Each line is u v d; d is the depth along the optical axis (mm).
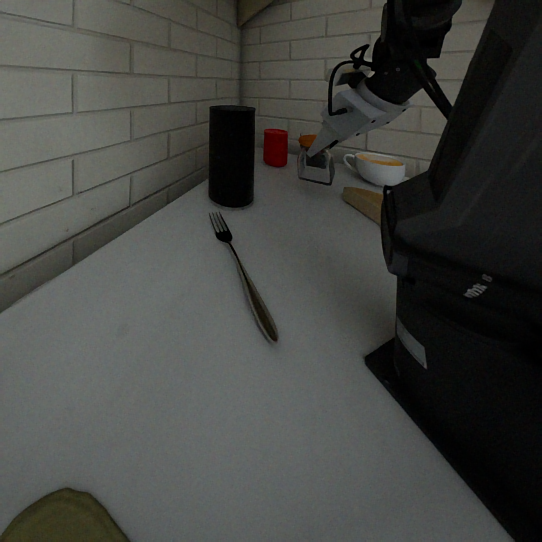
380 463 137
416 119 589
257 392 168
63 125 353
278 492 127
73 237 371
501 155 88
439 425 147
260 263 290
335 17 700
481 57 92
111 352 192
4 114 293
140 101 481
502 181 94
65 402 162
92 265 283
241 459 138
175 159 583
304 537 115
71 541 112
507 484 124
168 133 558
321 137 390
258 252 309
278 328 213
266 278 267
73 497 124
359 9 662
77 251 377
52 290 249
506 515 119
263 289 253
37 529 115
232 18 836
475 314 143
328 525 118
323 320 221
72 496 124
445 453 139
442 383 146
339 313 228
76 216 374
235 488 128
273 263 290
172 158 573
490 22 87
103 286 254
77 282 259
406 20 223
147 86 497
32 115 319
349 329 213
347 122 326
